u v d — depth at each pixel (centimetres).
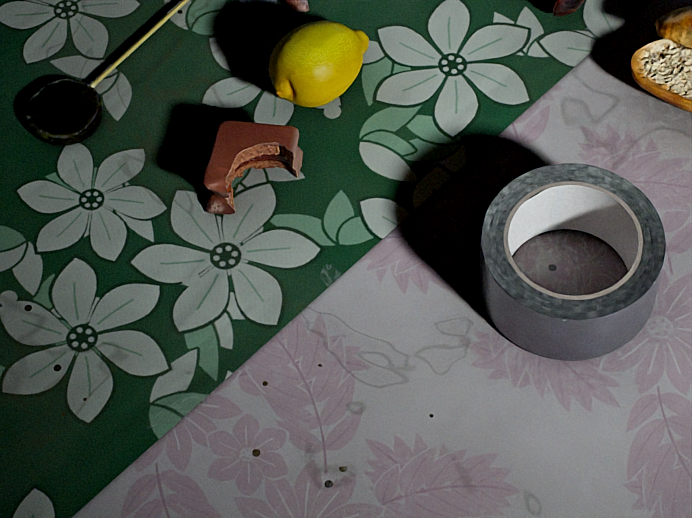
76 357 109.4
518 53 120.1
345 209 114.2
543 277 111.4
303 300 110.9
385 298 111.0
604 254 112.1
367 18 122.1
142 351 109.5
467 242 112.9
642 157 115.7
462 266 112.0
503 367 108.2
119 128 118.1
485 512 103.5
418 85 119.0
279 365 108.9
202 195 115.2
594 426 106.0
